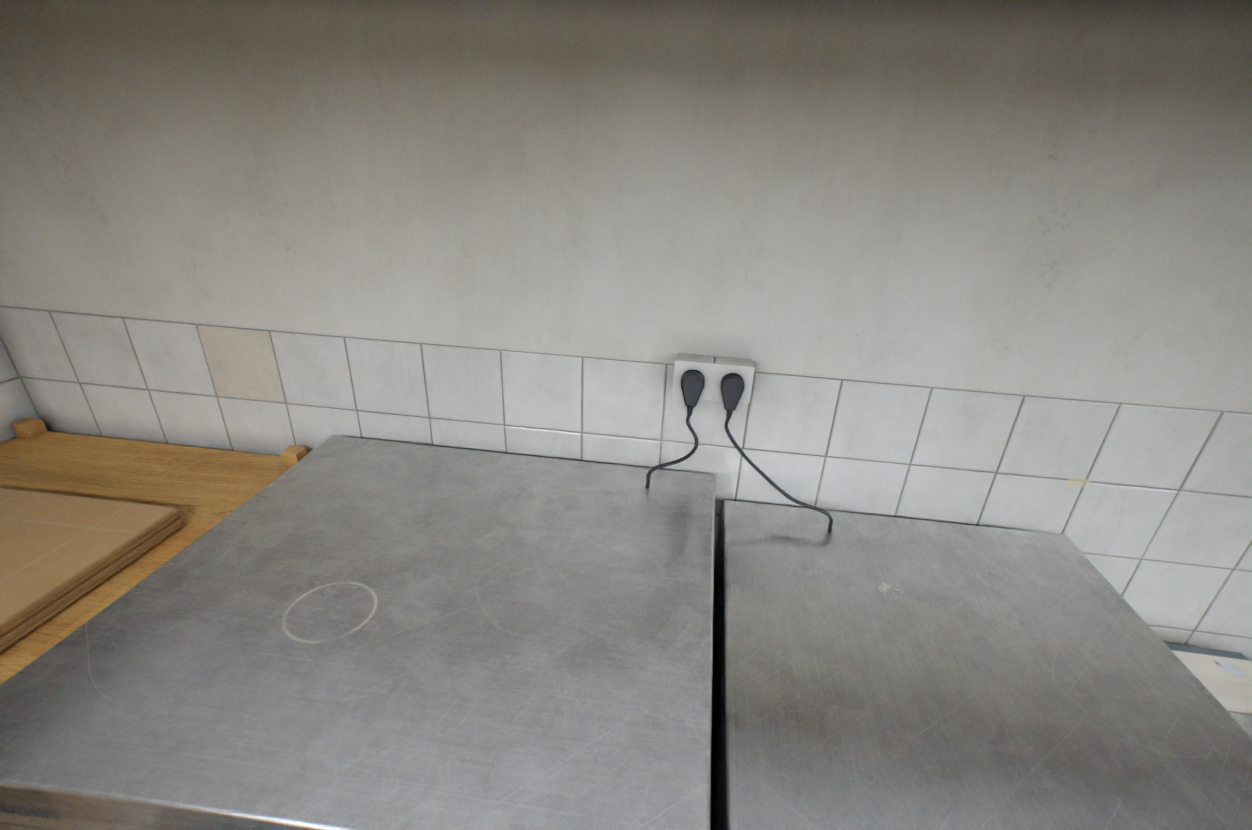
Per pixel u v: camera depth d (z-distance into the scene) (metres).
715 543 1.201
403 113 0.926
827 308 0.975
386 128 0.939
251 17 0.895
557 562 0.834
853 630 0.809
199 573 0.777
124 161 1.016
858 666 0.752
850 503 1.124
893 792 0.606
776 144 0.880
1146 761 0.653
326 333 1.109
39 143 1.021
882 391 1.021
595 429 1.123
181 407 1.222
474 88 0.898
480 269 1.019
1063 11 0.774
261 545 0.835
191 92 0.953
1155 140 0.822
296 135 0.961
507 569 0.815
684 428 1.100
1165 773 0.642
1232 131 0.808
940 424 1.034
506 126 0.916
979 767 0.635
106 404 1.243
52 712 0.592
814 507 1.009
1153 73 0.791
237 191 1.013
